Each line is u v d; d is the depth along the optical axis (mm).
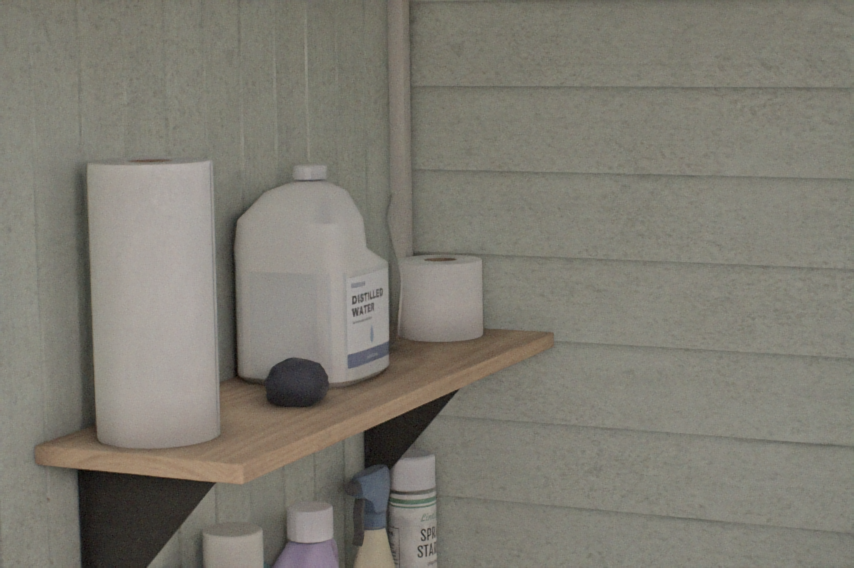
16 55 1914
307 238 2227
